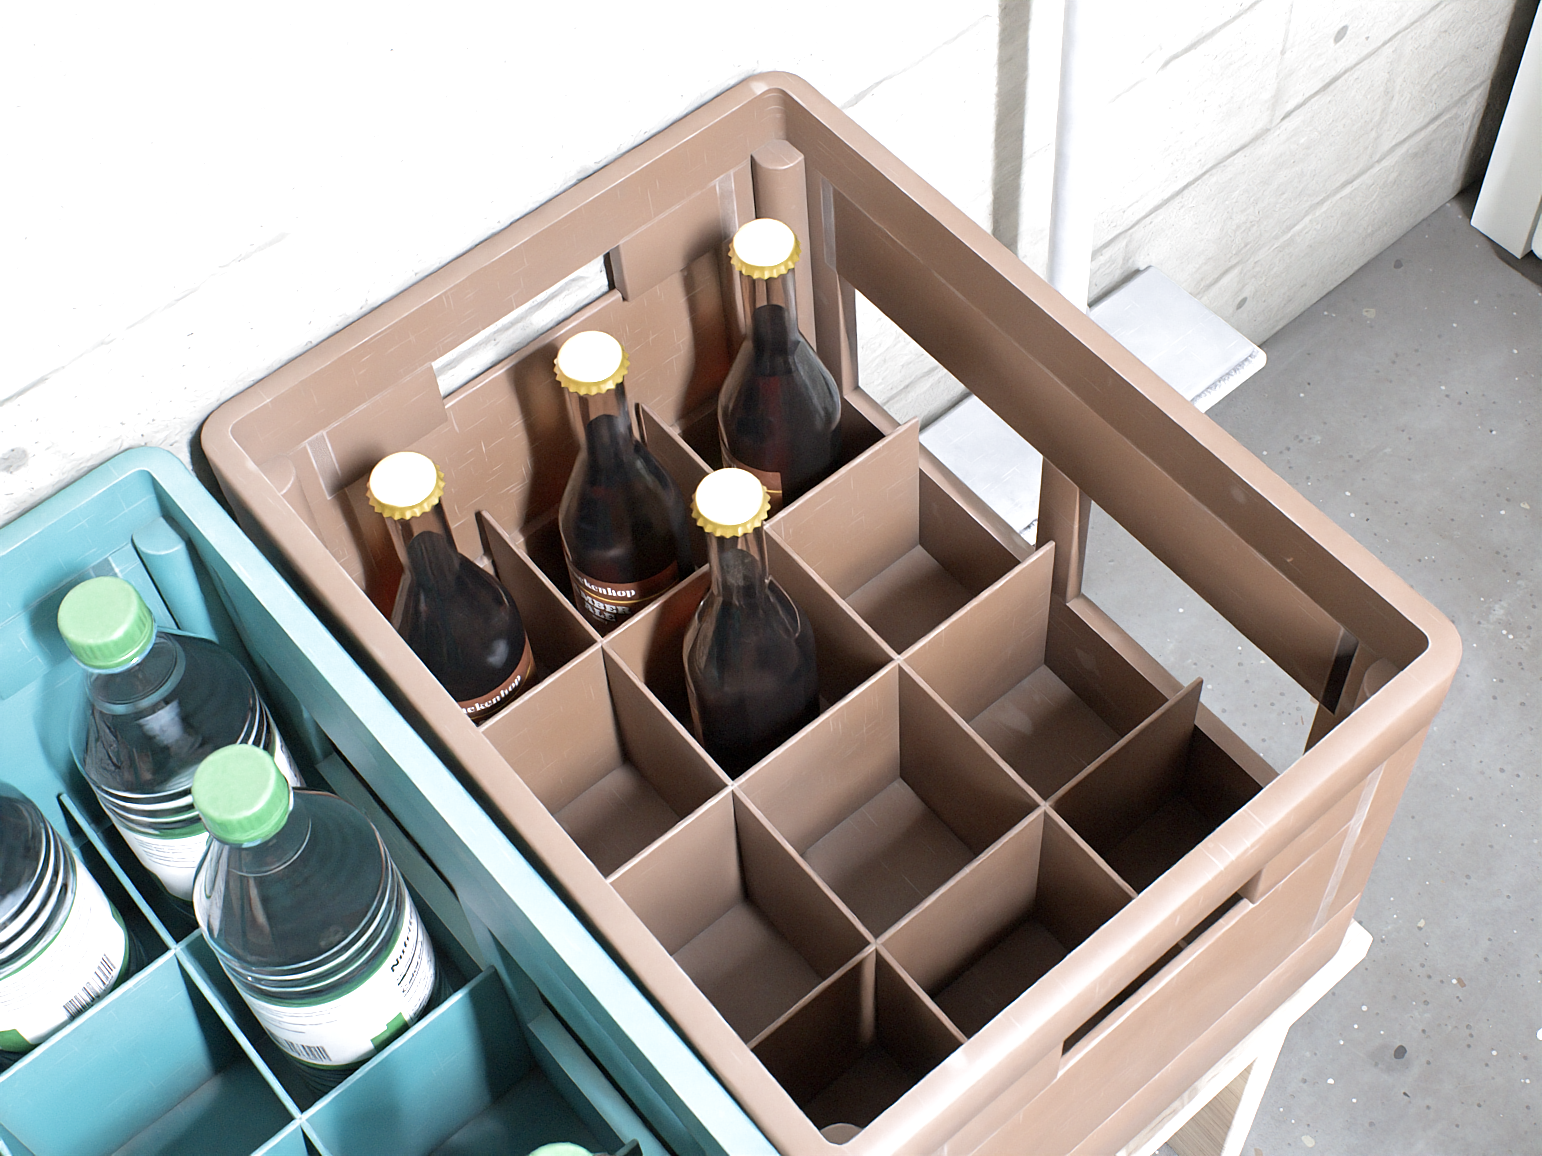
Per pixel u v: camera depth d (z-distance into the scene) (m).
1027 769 1.040
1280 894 0.819
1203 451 0.830
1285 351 1.571
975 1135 0.740
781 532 1.007
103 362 0.807
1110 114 1.203
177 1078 0.949
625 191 0.924
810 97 0.940
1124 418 0.865
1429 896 1.328
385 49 0.802
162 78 0.741
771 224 0.937
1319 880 0.850
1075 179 1.084
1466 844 1.347
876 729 0.982
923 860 1.016
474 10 0.821
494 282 0.905
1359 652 0.821
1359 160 1.477
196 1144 0.953
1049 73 1.131
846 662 1.007
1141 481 0.884
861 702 0.951
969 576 1.086
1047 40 1.109
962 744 0.943
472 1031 0.895
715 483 0.861
